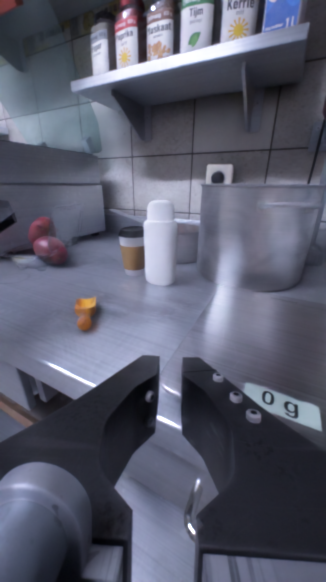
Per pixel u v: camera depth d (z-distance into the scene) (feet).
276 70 1.773
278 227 1.327
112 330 1.093
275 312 1.119
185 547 1.944
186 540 1.983
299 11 1.494
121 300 1.379
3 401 3.208
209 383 0.283
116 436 0.231
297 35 1.397
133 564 1.852
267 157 2.276
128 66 2.066
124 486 2.344
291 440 0.189
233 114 2.282
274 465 0.164
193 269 1.900
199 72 1.821
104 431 0.201
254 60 1.636
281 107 2.095
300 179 2.216
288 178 2.257
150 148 2.780
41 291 1.487
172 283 1.583
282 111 2.102
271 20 1.578
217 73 1.834
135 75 1.901
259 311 1.127
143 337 1.045
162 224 1.410
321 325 1.016
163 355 0.935
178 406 0.719
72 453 0.170
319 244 2.231
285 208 1.285
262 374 0.749
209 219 1.535
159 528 2.053
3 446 0.174
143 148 2.819
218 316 1.081
